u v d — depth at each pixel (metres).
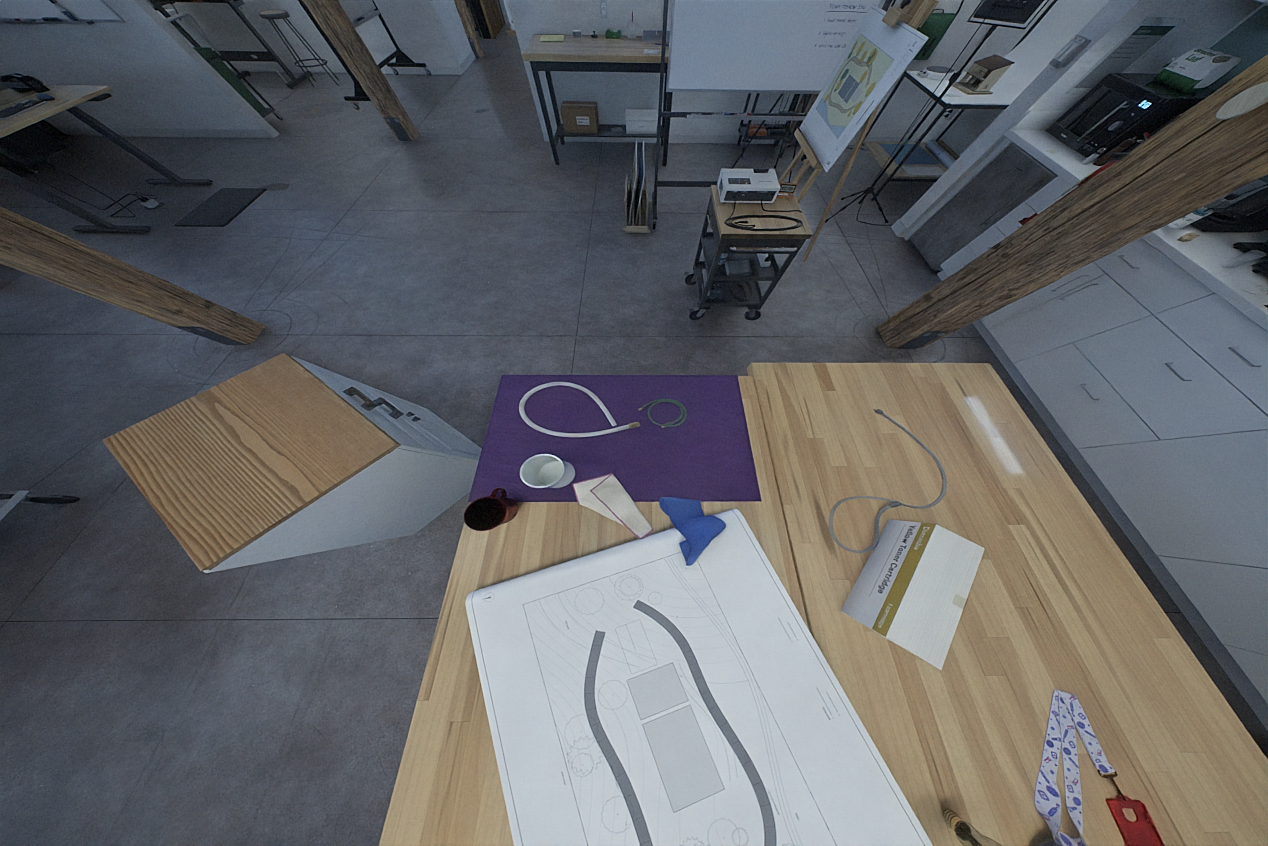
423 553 1.440
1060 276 1.399
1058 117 1.842
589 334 2.117
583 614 0.536
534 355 2.022
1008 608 0.581
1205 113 0.915
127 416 1.771
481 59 4.986
